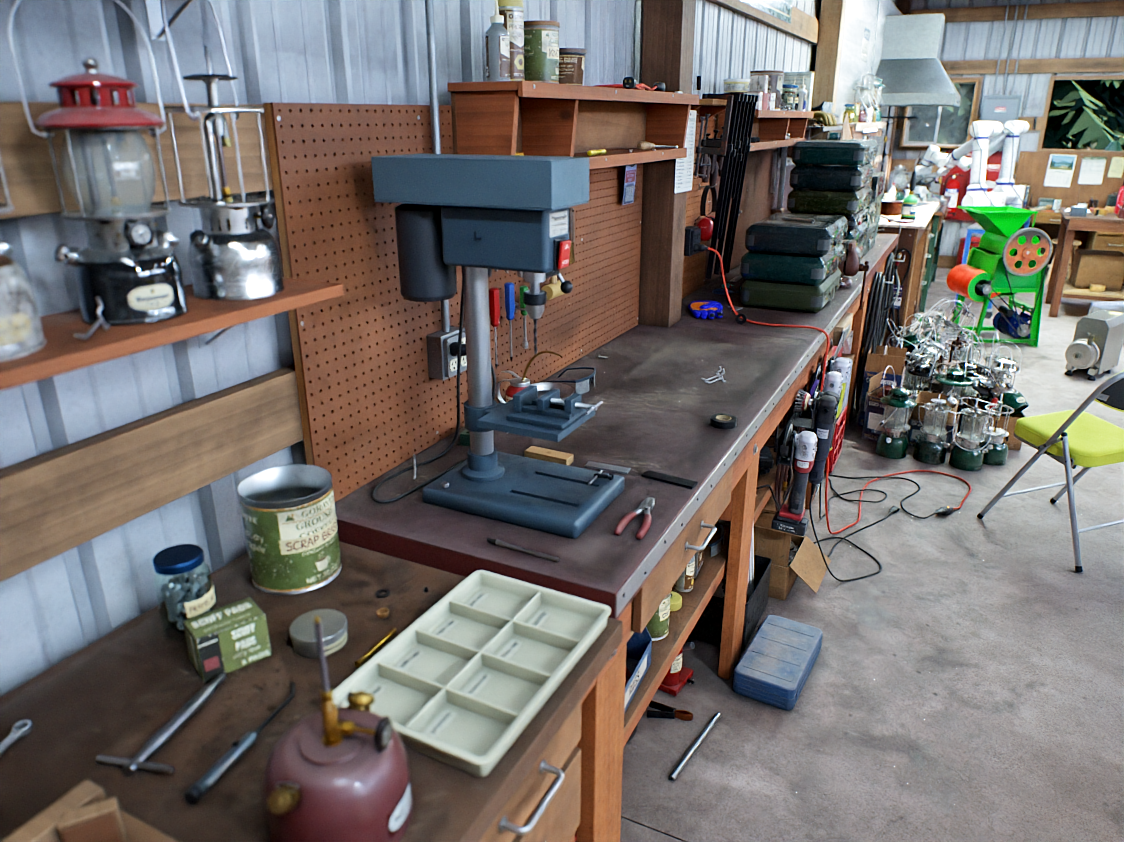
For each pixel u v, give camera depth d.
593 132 2.425
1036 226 8.960
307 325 1.498
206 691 1.093
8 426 1.098
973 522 3.529
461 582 1.381
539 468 1.719
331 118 1.469
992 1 8.530
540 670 1.154
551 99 1.989
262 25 1.371
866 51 6.547
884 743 2.282
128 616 1.316
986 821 2.023
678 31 2.667
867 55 6.630
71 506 1.158
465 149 1.805
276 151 1.372
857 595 2.993
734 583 2.424
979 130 6.726
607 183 2.604
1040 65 8.488
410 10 1.711
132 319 1.024
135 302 1.019
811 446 2.626
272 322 1.523
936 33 7.139
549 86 1.786
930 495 3.783
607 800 1.576
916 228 5.389
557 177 1.355
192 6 1.247
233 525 1.490
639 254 2.955
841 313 3.345
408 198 1.477
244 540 1.524
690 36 2.743
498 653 1.190
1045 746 2.265
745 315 3.191
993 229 6.103
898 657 2.647
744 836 1.987
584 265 2.544
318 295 1.233
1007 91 8.723
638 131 2.735
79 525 1.174
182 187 1.126
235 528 1.495
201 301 1.158
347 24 1.549
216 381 1.404
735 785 2.141
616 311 2.842
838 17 5.201
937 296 7.999
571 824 1.269
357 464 1.692
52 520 1.136
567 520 1.498
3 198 1.011
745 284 3.290
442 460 1.848
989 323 6.947
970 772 2.177
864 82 5.976
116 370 1.230
